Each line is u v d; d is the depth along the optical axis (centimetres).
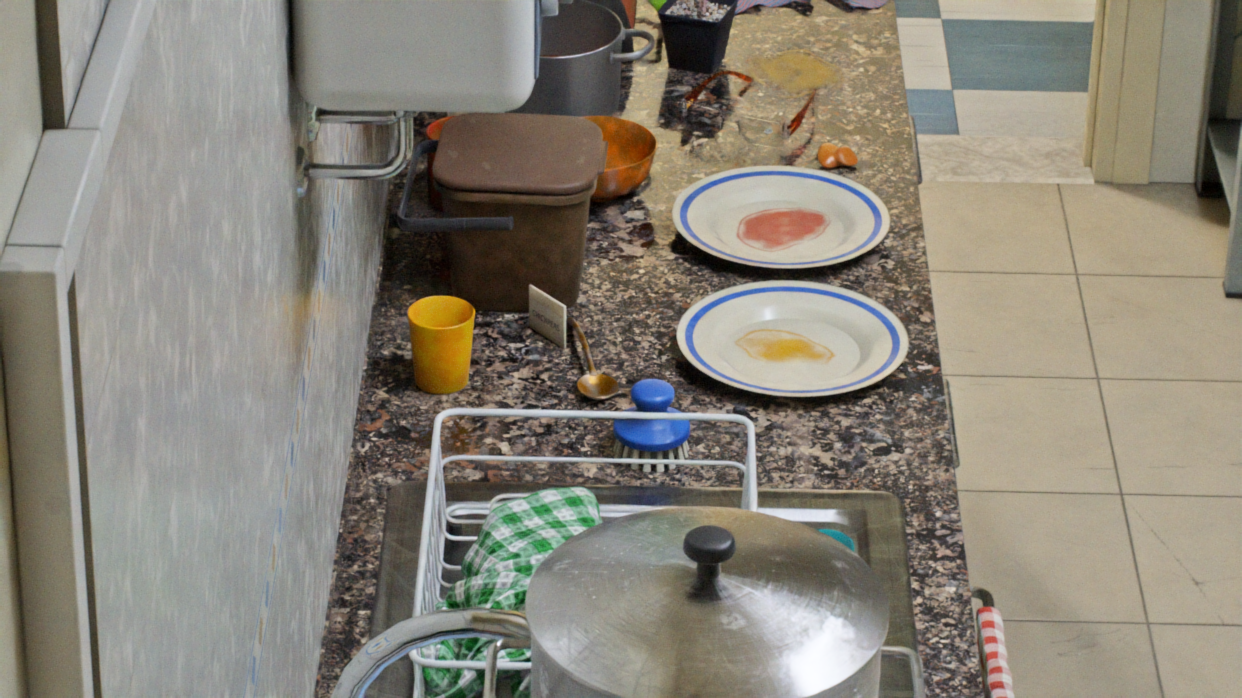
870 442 358.3
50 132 168.3
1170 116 598.7
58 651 166.0
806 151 414.5
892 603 332.9
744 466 354.0
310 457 302.4
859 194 401.1
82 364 175.6
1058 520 511.8
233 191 240.2
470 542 342.1
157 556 205.2
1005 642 485.0
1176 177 604.1
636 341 375.4
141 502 198.0
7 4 158.4
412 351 364.8
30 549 163.3
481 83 276.2
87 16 174.9
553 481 351.1
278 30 268.0
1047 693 474.7
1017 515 512.9
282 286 275.2
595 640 223.1
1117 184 603.6
